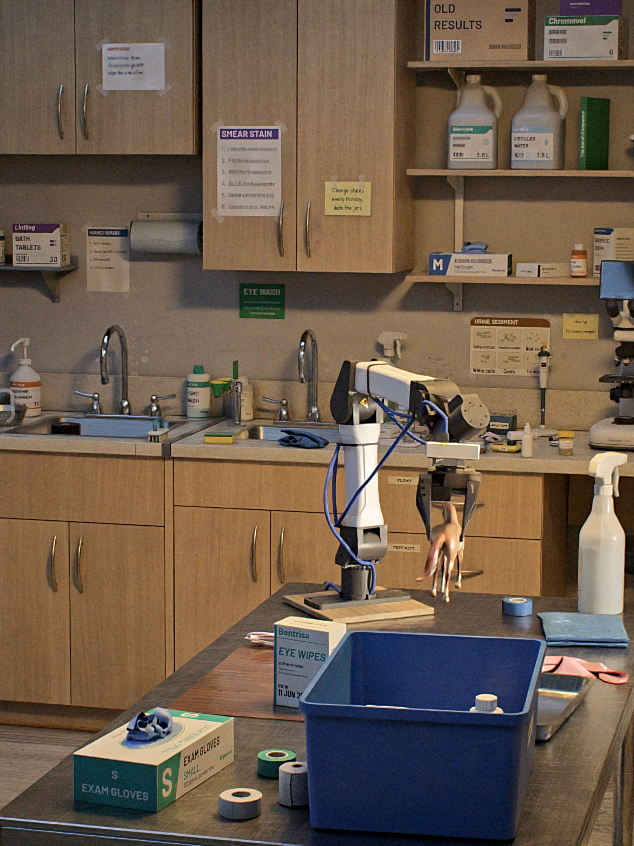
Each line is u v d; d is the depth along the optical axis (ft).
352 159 19.313
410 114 19.917
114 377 21.296
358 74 19.193
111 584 19.479
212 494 19.100
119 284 21.216
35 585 19.684
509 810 8.048
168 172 20.925
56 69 19.952
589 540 12.106
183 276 21.028
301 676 10.010
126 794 8.483
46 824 8.310
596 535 12.084
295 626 9.999
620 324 18.802
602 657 11.115
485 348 20.311
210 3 19.470
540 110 19.254
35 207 21.346
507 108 19.954
